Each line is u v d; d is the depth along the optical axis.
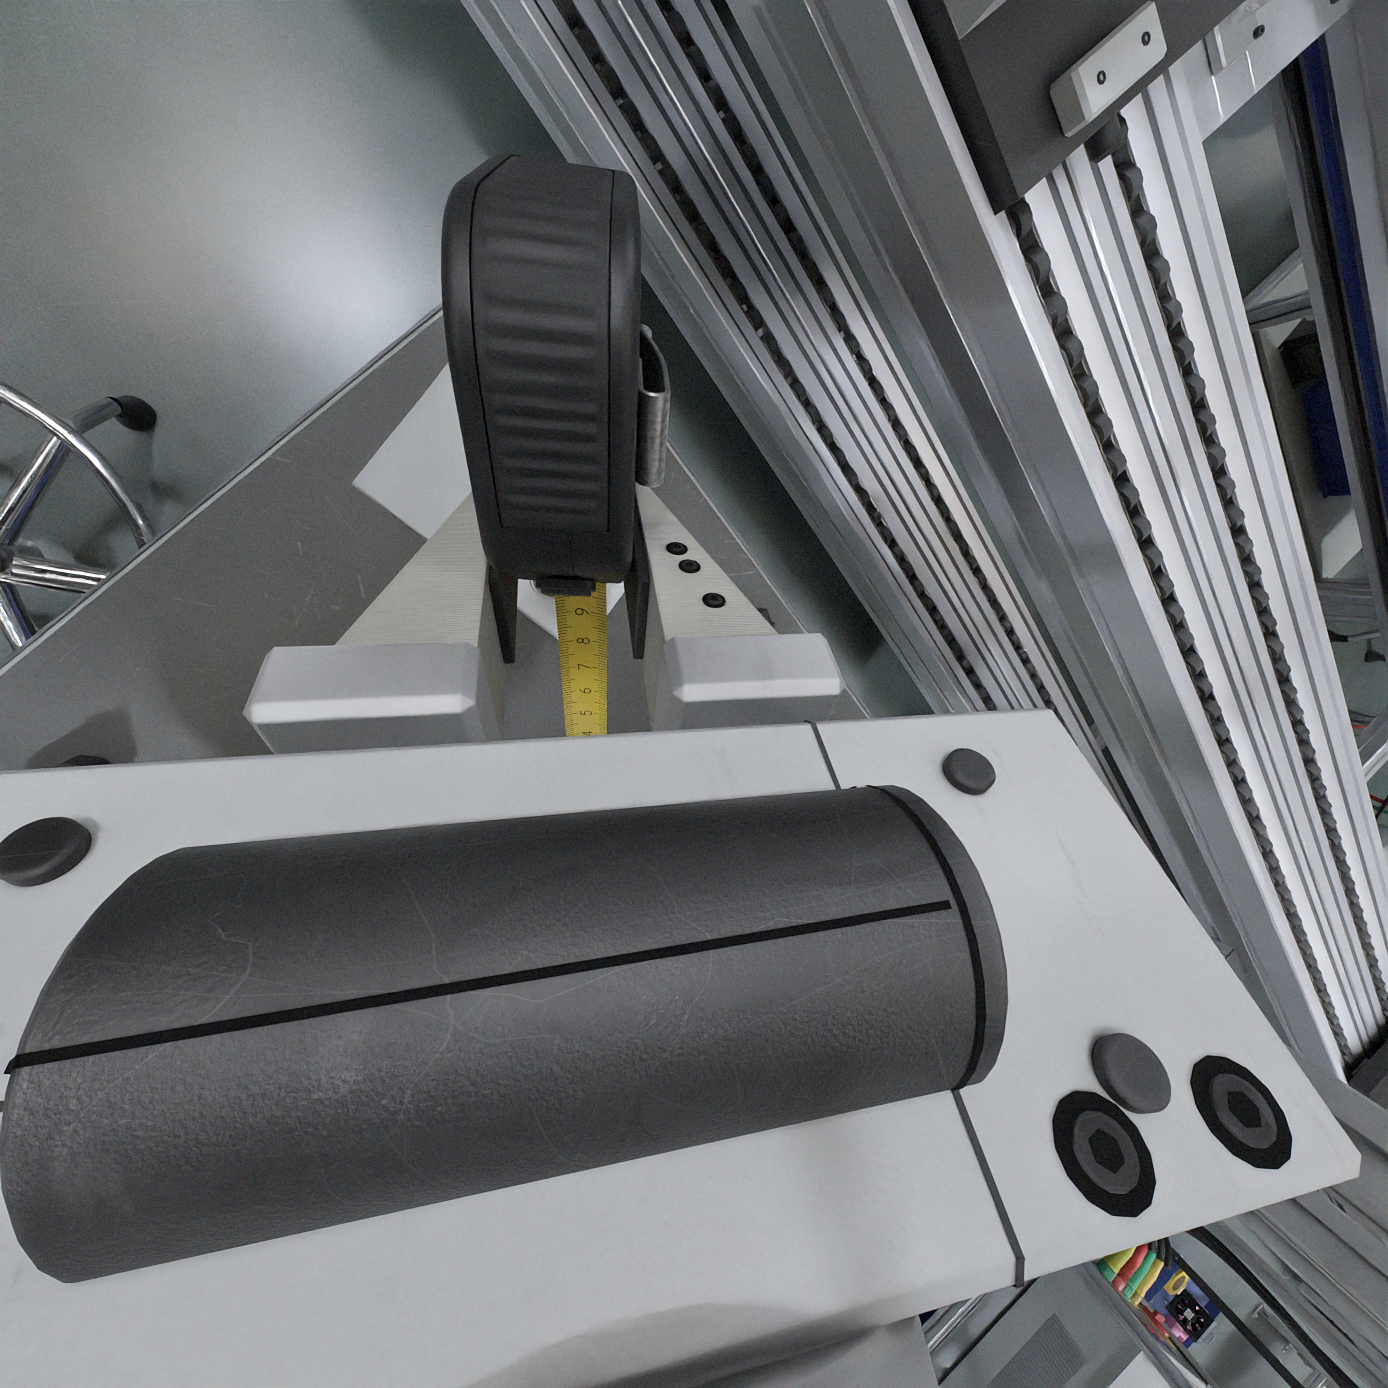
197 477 0.891
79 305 0.806
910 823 0.052
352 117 0.847
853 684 1.358
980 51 0.379
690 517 0.394
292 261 0.865
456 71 0.871
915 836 0.051
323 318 0.892
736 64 0.728
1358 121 0.658
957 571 1.018
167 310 0.835
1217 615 0.635
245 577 0.325
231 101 0.804
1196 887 0.894
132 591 0.310
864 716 0.479
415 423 0.330
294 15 0.803
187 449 0.880
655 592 0.094
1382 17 0.599
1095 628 0.645
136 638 0.316
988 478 0.610
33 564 0.749
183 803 0.056
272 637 0.335
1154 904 0.064
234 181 0.824
